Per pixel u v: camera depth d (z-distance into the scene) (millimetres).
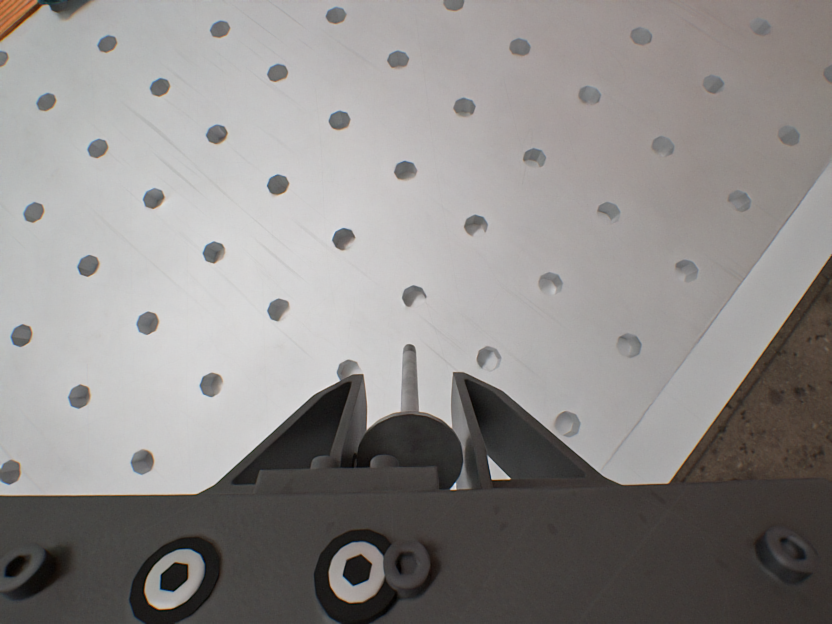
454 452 94
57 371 226
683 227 228
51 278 235
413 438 93
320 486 53
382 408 217
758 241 225
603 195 232
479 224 243
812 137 234
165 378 223
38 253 238
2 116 254
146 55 258
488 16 254
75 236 239
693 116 239
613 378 215
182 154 245
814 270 224
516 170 236
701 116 238
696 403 215
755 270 225
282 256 232
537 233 230
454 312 224
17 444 220
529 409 214
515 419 101
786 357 1083
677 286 222
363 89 248
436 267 228
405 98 246
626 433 211
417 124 243
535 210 232
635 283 223
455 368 219
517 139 240
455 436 93
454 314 224
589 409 213
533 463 101
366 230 233
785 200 228
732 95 240
